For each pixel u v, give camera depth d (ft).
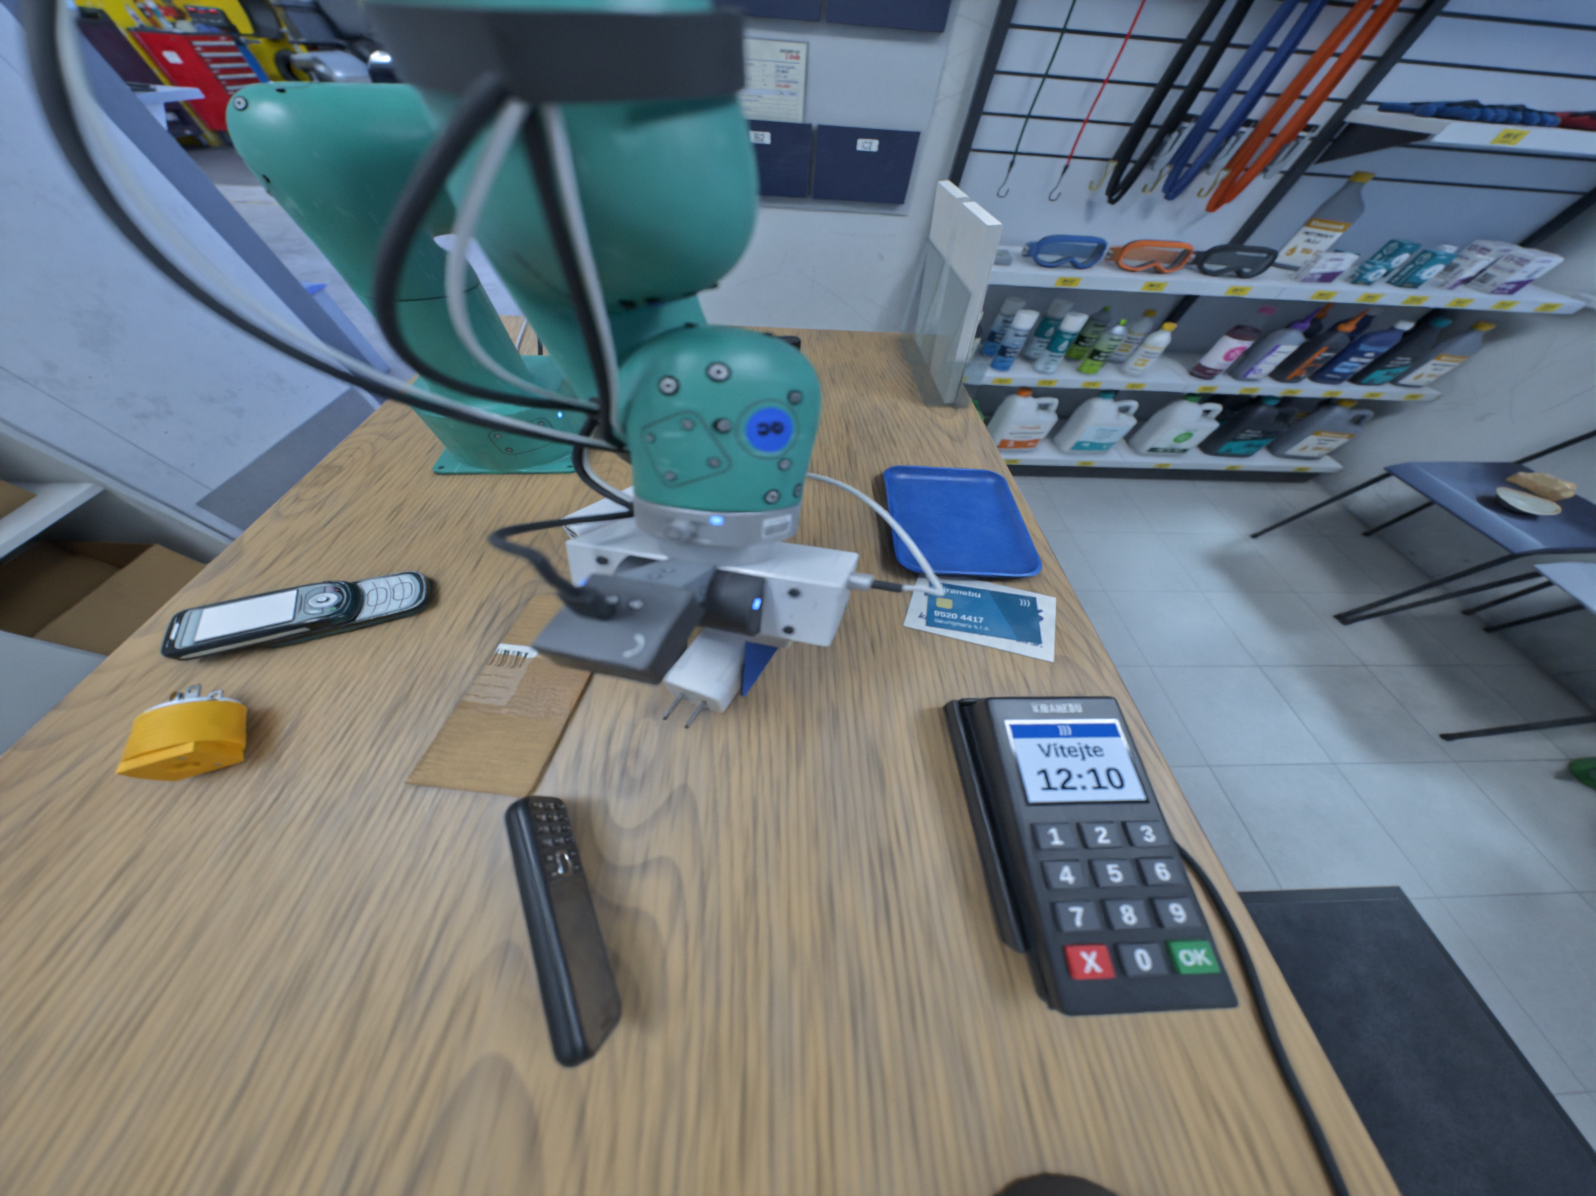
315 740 0.895
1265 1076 0.665
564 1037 0.550
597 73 0.322
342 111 0.800
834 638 1.115
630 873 0.782
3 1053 0.613
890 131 3.735
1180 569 5.244
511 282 0.579
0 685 2.688
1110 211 4.297
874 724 0.979
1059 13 3.215
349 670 0.993
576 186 0.379
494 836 0.807
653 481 0.613
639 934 0.730
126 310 3.732
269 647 1.018
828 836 0.836
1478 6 3.225
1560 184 4.178
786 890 0.779
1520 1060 2.703
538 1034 0.652
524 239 0.446
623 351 0.680
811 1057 0.652
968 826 0.859
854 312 5.191
